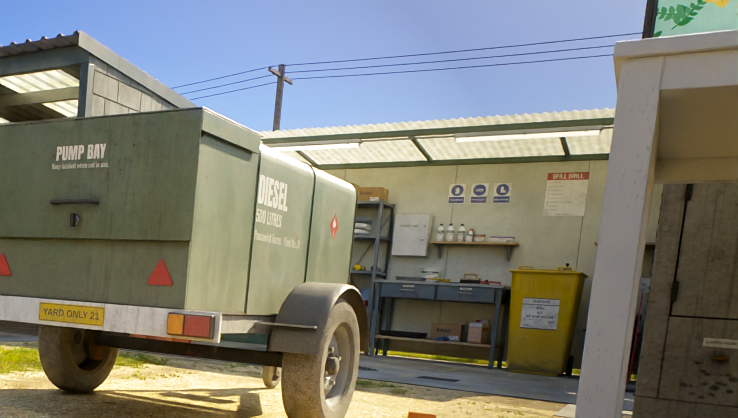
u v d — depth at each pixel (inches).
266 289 126.77
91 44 309.54
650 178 66.08
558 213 327.19
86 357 165.68
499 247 340.63
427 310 358.77
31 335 337.35
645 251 310.23
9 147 122.89
